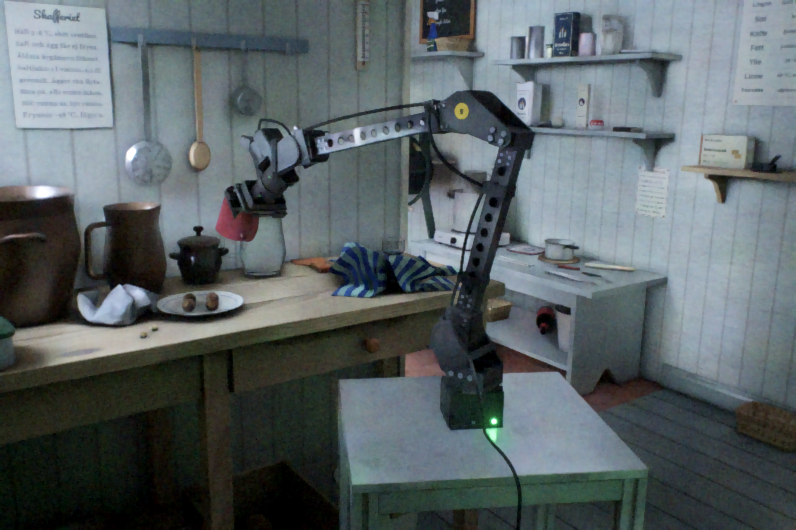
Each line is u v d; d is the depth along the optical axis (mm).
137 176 1720
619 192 3333
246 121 1852
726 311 2967
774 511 2258
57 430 1272
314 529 1921
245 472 1973
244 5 1792
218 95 1797
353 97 2021
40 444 1707
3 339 1180
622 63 3240
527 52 3484
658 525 2174
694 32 2941
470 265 1236
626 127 3068
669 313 3189
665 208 3143
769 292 2811
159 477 1809
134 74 1673
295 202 1977
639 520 1154
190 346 1345
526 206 3831
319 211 2026
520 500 1078
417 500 1097
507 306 3702
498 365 1282
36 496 1724
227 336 1385
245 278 1802
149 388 1355
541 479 1114
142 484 1873
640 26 3143
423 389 1431
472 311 1255
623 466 1140
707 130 2944
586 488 1130
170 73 1720
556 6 3511
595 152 3420
